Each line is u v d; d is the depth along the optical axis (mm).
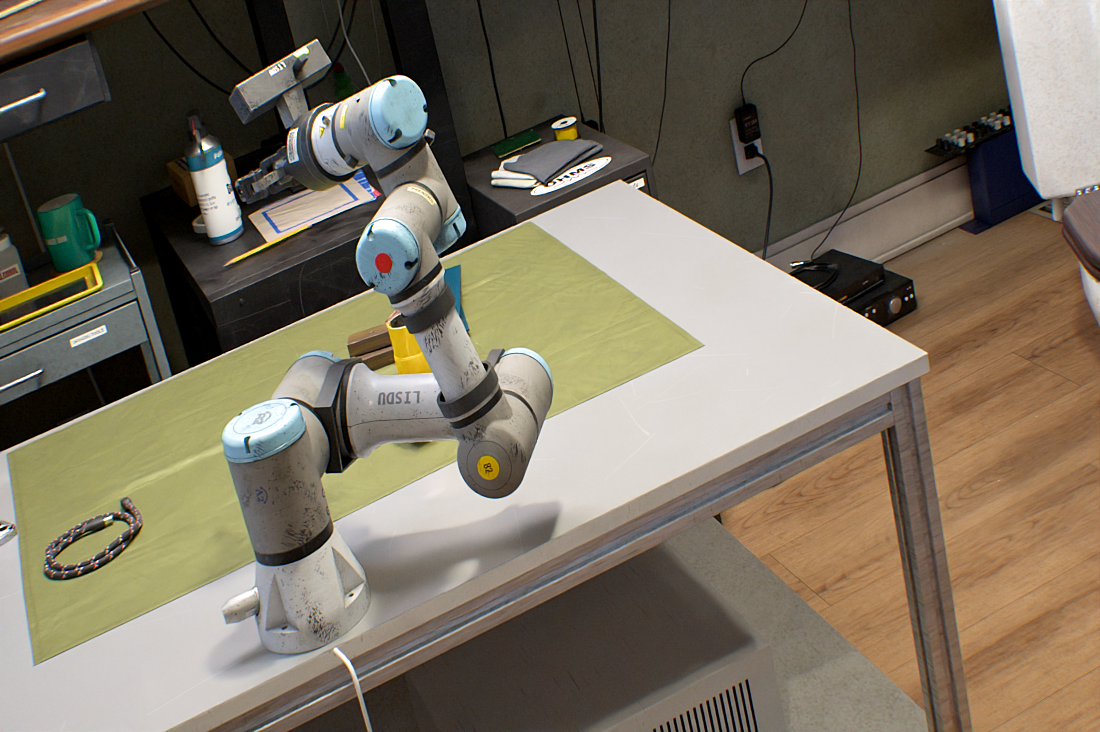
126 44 3352
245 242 2898
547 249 2592
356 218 2835
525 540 1833
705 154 3898
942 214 4168
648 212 2607
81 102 2619
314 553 1758
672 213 2573
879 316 3802
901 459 1972
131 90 3375
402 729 2536
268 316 2718
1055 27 2939
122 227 3427
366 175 3040
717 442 1900
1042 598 2786
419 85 3108
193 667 1802
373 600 1815
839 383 1938
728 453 1874
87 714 1781
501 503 1923
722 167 3922
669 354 2136
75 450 2436
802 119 3976
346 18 3509
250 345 2603
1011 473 3141
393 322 2199
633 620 2325
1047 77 2974
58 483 2347
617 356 2176
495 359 1818
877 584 2956
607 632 2318
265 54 3017
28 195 3343
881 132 4067
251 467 1719
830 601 2953
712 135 3894
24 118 2592
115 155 3391
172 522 2130
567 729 2152
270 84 1816
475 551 1844
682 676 2180
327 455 1802
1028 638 2706
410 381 1825
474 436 1697
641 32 3770
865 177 4077
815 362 2002
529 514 1881
